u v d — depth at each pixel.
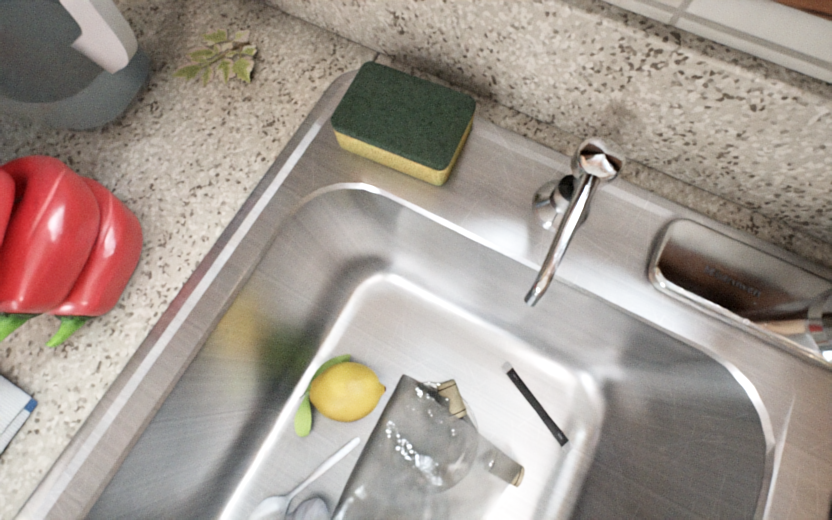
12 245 0.214
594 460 0.398
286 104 0.324
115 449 0.242
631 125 0.273
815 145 0.222
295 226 0.305
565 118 0.298
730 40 0.208
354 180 0.298
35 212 0.220
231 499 0.399
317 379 0.396
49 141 0.315
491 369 0.437
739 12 0.195
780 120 0.219
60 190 0.231
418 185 0.296
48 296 0.225
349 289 0.460
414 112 0.278
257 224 0.288
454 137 0.272
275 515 0.395
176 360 0.259
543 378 0.434
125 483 0.254
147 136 0.316
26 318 0.226
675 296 0.261
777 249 0.275
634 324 0.274
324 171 0.301
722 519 0.246
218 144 0.312
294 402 0.428
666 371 0.313
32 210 0.220
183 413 0.279
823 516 0.227
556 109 0.294
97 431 0.245
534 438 0.415
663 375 0.320
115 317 0.270
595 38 0.230
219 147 0.312
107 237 0.257
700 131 0.250
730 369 0.255
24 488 0.239
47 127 0.320
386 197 0.298
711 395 0.281
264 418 0.412
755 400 0.248
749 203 0.283
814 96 0.201
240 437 0.385
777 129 0.225
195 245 0.286
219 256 0.279
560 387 0.430
